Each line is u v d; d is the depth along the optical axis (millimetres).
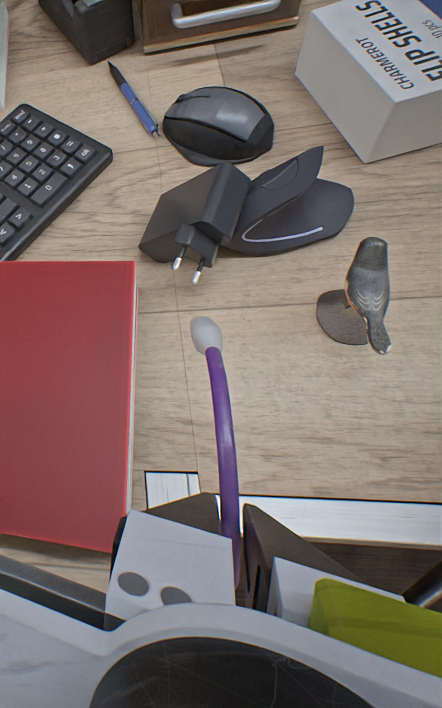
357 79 392
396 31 390
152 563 98
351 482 301
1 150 508
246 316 373
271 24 516
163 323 388
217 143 440
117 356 338
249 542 137
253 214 363
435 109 368
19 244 452
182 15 494
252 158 442
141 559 98
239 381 350
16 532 297
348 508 295
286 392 338
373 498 295
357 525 290
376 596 81
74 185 471
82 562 318
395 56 378
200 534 107
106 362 338
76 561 319
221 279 394
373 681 66
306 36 447
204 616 76
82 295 370
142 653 77
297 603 91
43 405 334
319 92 451
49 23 647
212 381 171
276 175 353
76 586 108
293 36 514
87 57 566
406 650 71
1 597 92
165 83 528
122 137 504
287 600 92
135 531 107
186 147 470
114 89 545
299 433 323
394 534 283
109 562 314
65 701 85
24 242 454
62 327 361
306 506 301
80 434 317
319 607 81
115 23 540
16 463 319
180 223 363
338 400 327
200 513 142
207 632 74
